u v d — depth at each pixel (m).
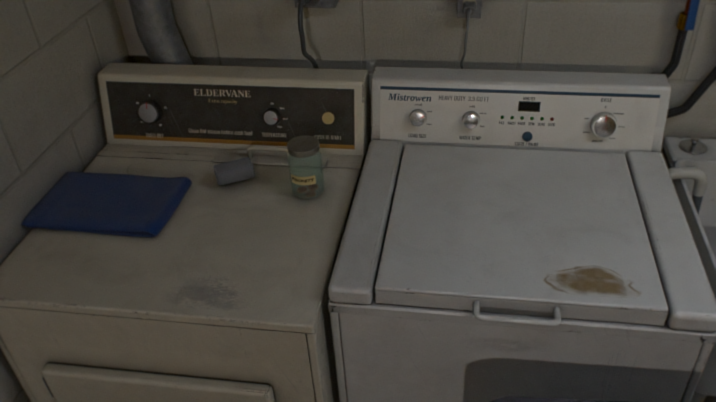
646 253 1.247
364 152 1.646
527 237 1.299
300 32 1.524
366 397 1.392
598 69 1.681
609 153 1.526
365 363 1.326
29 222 1.446
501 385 1.304
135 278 1.315
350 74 1.611
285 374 1.289
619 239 1.283
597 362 1.224
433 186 1.450
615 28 1.612
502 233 1.312
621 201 1.379
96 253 1.382
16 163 1.424
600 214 1.347
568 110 1.542
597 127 1.523
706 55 1.619
